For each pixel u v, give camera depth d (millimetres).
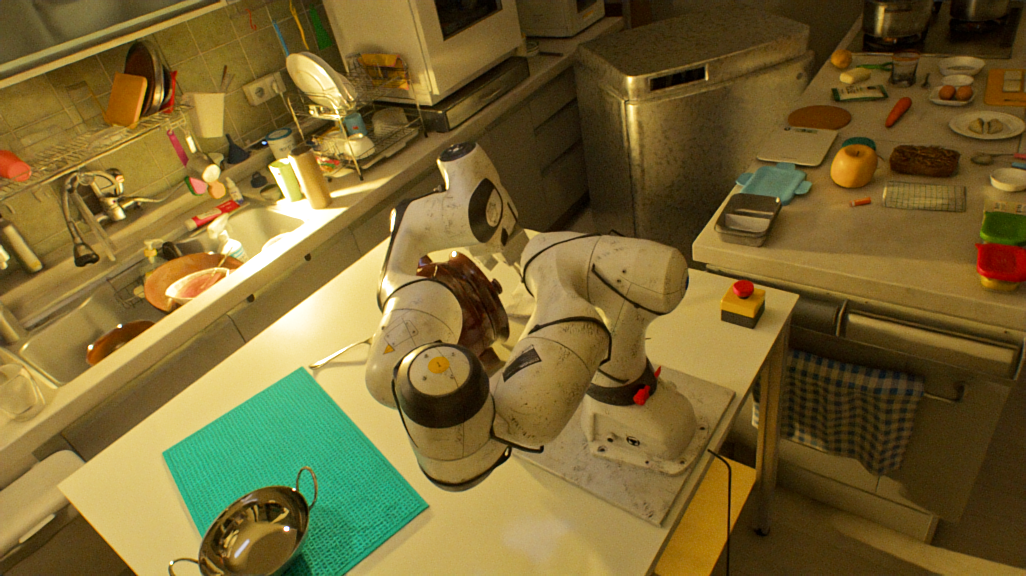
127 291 2031
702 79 2257
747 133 2385
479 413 723
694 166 2409
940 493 1594
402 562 1010
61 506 1371
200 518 1148
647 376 1034
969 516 1759
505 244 1130
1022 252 1245
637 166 2397
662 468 1038
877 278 1338
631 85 2245
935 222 1453
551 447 1123
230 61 2359
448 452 733
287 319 1608
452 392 690
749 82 2271
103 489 1253
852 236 1466
